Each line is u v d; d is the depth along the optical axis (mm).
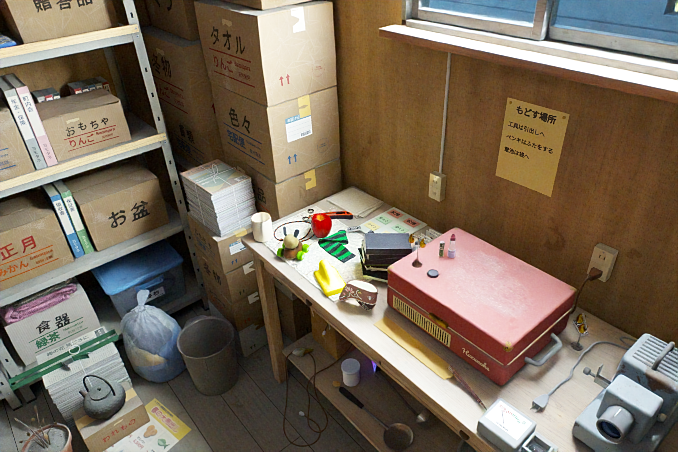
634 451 1004
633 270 1271
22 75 2069
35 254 1997
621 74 1075
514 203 1482
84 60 2194
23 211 2005
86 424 1944
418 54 1547
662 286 1228
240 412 2098
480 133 1479
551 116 1279
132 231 2229
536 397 1189
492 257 1403
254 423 2052
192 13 1925
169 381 2251
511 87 1339
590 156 1242
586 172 1267
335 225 1835
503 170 1461
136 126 2217
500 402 1136
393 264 1397
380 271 1551
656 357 1055
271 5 1620
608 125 1178
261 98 1726
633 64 1081
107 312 2476
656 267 1221
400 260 1411
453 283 1319
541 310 1221
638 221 1211
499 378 1195
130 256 2472
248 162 2005
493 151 1468
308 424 2030
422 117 1638
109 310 2487
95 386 1964
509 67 1321
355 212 1894
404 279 1345
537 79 1272
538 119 1311
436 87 1542
